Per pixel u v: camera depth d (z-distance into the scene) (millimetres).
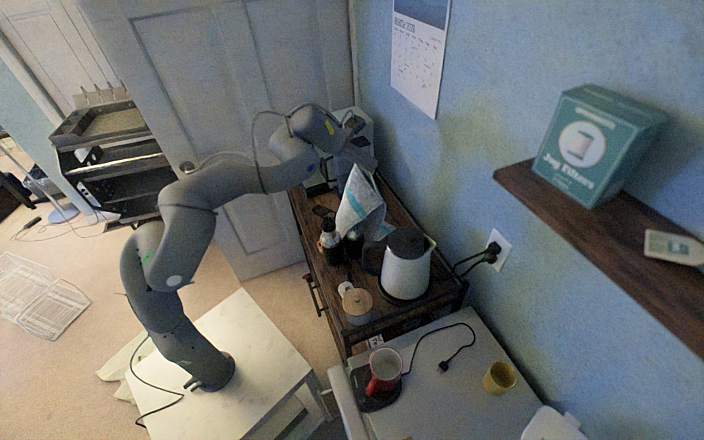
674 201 397
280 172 622
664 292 331
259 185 629
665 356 465
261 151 1493
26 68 1818
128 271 614
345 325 914
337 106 1486
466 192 858
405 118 1068
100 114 1873
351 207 932
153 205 2159
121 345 1796
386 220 1214
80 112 1825
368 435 736
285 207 1780
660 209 416
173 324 706
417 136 1026
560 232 418
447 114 830
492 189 750
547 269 656
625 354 532
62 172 1626
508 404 753
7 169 3359
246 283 2062
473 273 952
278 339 1036
